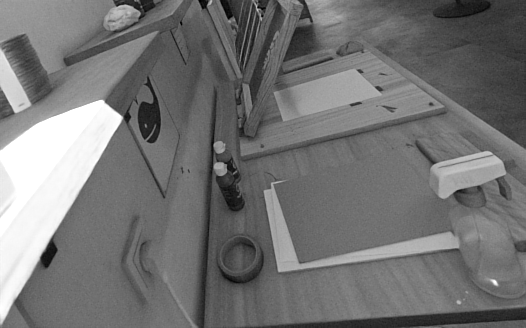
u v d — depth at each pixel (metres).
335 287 0.530
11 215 0.110
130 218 0.506
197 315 0.585
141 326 0.436
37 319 0.306
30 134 0.187
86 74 0.288
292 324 0.510
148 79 0.782
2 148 0.185
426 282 0.485
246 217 0.739
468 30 2.552
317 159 0.813
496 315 0.429
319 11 4.621
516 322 0.407
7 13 0.423
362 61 1.135
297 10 0.836
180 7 0.506
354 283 0.524
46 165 0.135
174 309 0.524
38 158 0.146
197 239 0.708
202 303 0.620
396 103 0.856
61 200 0.131
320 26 4.041
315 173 0.762
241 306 0.565
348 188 0.686
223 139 1.081
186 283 0.592
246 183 0.842
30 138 0.180
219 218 0.771
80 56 0.487
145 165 0.615
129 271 0.445
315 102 1.021
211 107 1.316
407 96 0.864
